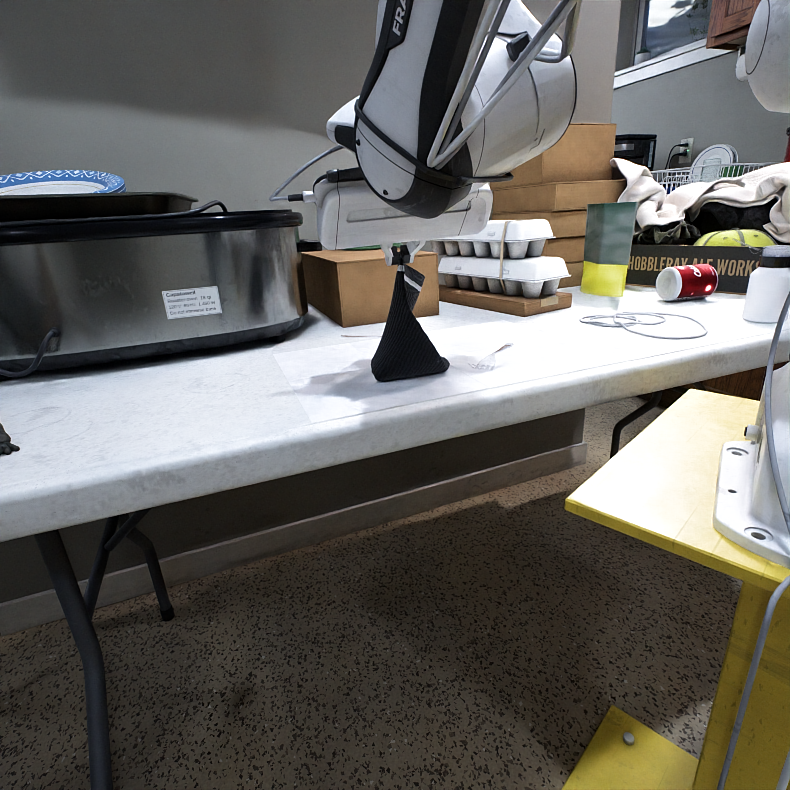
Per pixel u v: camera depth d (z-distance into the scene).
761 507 0.348
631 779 0.821
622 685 0.994
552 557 1.365
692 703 0.951
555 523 1.509
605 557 1.353
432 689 1.009
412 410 0.514
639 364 0.616
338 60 1.115
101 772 0.631
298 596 1.278
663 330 0.761
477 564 1.355
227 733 0.946
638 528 0.371
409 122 0.303
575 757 0.870
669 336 0.727
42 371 0.737
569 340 0.737
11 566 1.176
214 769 0.885
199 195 1.090
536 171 1.134
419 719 0.951
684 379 0.649
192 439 0.474
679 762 0.842
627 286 1.161
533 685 1.005
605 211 1.018
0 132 0.930
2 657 1.146
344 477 1.462
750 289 0.777
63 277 0.643
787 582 0.298
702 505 0.392
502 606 1.208
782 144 2.118
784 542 0.332
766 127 2.162
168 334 0.710
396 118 0.306
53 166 0.976
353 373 0.641
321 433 0.480
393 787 0.841
